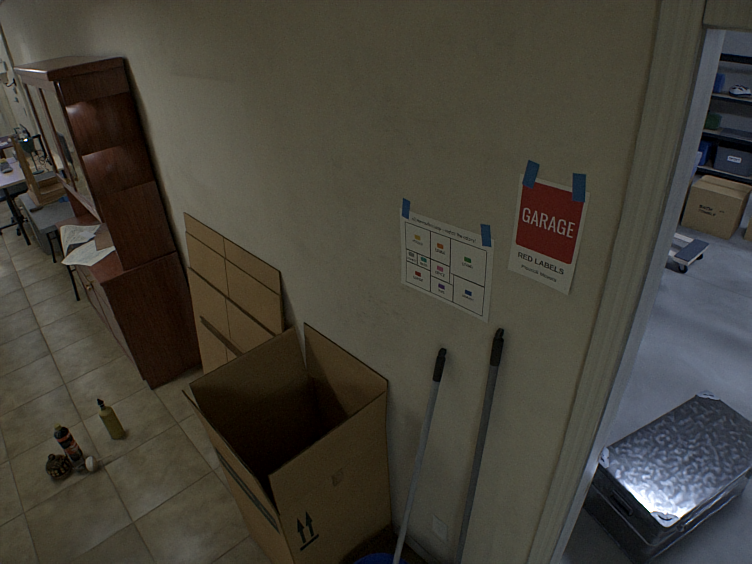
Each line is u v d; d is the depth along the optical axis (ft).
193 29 5.100
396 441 5.545
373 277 4.483
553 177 2.688
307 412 6.712
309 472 4.625
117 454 8.223
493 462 4.278
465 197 3.247
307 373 6.408
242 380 5.711
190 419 8.902
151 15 5.780
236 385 5.669
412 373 4.671
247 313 6.946
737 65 16.609
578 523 6.676
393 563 5.208
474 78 2.795
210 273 7.633
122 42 6.953
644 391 8.790
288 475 4.378
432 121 3.179
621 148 2.327
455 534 5.440
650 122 2.122
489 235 3.223
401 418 5.220
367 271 4.516
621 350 2.810
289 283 5.914
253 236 6.145
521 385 3.595
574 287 2.888
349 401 5.799
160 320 9.234
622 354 2.816
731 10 1.687
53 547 6.666
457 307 3.765
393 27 3.075
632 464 6.187
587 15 2.167
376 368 5.167
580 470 3.417
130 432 8.665
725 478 5.825
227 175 5.980
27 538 6.780
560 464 3.546
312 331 5.923
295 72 4.062
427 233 3.675
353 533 5.838
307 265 5.363
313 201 4.713
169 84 6.211
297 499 4.703
